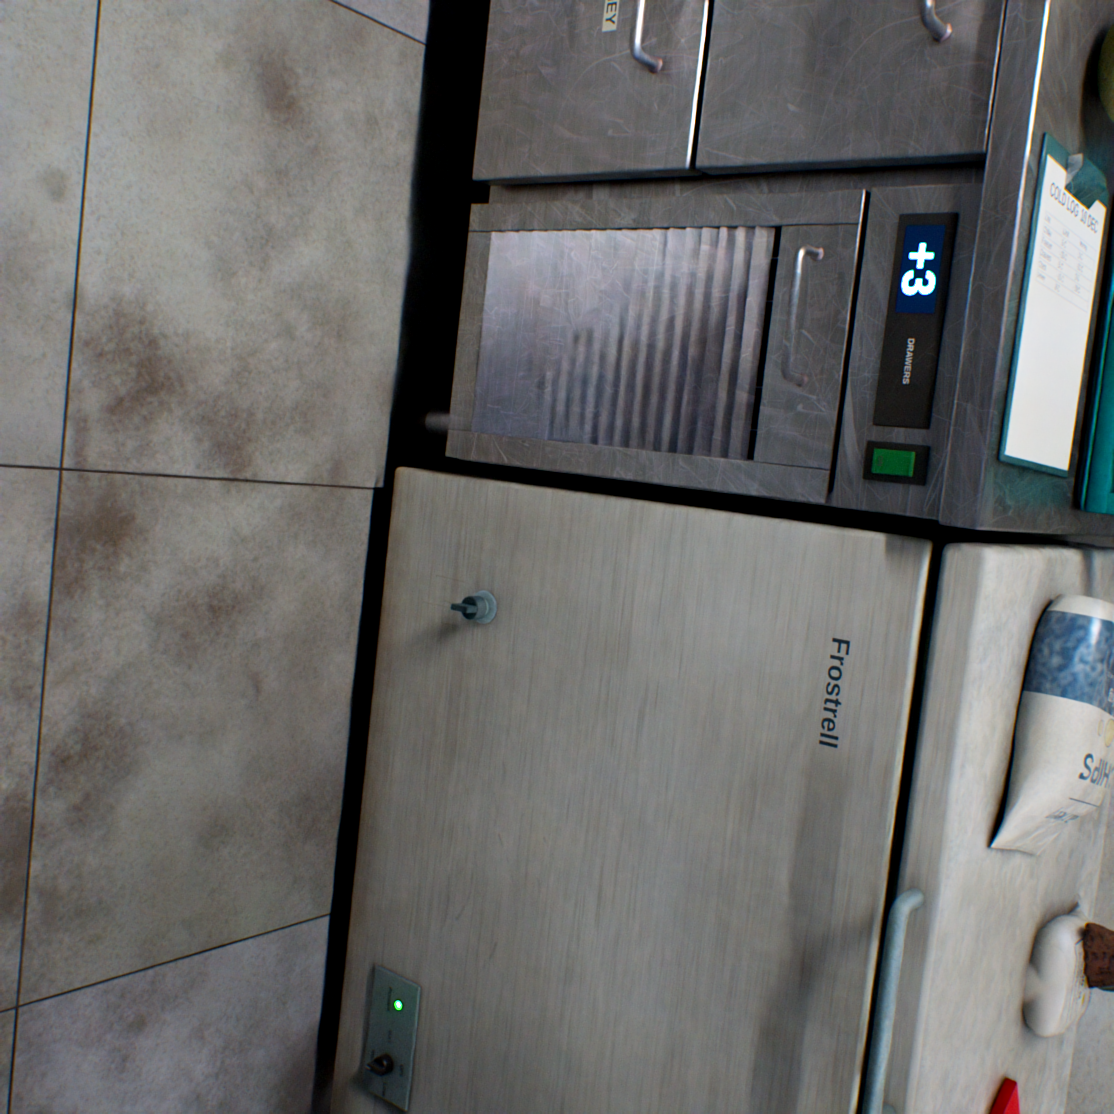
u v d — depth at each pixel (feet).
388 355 5.647
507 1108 5.113
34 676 4.492
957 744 4.000
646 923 4.724
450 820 5.313
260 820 5.415
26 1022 4.651
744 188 4.612
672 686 4.656
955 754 4.003
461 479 5.293
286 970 5.653
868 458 4.160
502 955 5.136
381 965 5.557
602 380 4.865
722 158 4.499
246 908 5.418
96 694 4.700
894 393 4.111
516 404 5.089
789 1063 4.355
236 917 5.381
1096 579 4.955
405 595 5.482
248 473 5.120
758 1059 4.428
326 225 5.269
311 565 5.452
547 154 4.978
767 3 4.397
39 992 4.677
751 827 4.453
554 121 4.960
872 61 4.161
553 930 4.980
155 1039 5.128
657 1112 4.679
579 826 4.908
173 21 4.583
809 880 4.316
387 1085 5.503
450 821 5.313
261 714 5.341
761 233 4.436
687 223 4.604
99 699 4.713
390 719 5.531
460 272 5.942
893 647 4.140
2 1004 4.564
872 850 4.178
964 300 3.984
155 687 4.902
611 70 4.797
